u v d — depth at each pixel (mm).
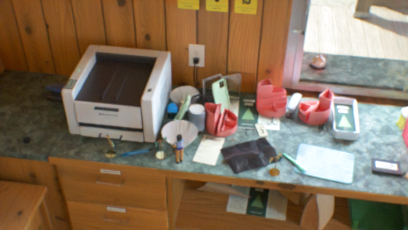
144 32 2291
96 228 2354
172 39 2293
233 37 2242
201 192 2475
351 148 2125
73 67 2475
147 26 2269
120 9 2234
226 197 2452
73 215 2316
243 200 2438
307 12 2135
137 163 2042
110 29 2307
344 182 1970
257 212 2382
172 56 2352
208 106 2162
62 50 2420
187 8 2149
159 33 2283
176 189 2263
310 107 2261
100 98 2027
